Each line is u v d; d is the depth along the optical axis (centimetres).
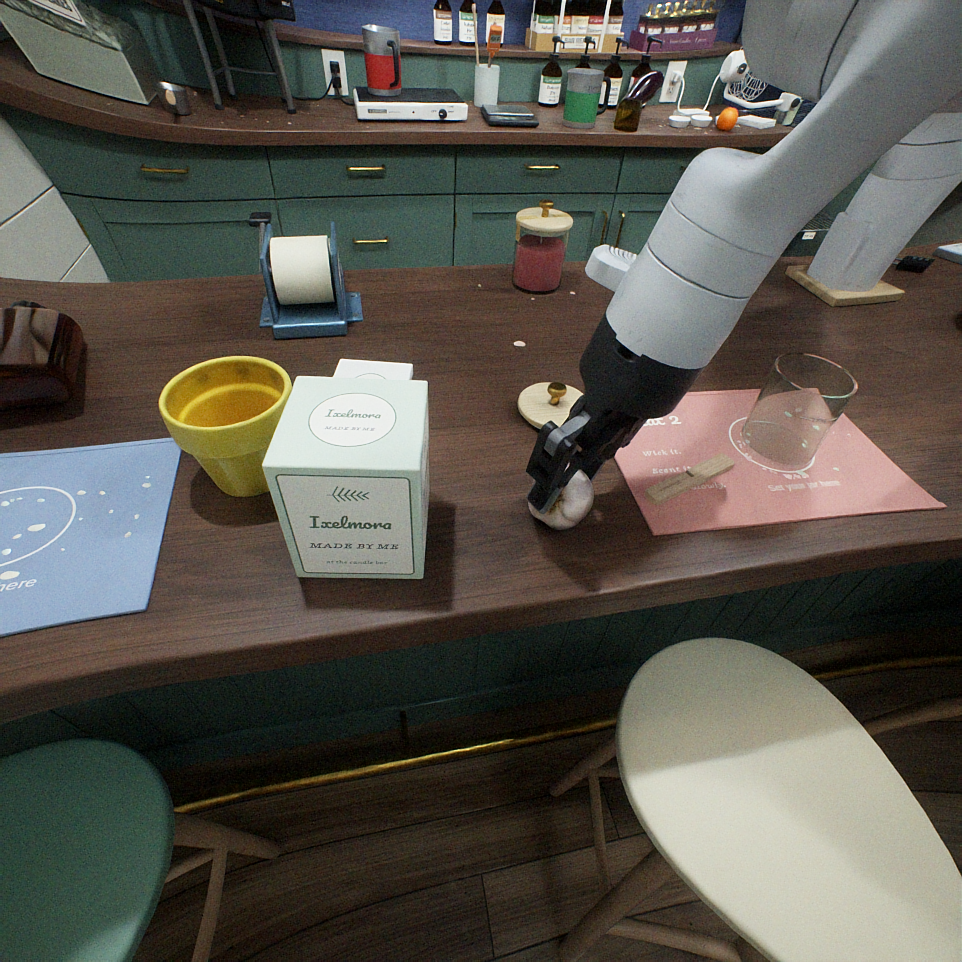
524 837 108.2
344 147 161.2
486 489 50.7
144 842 53.2
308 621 40.0
